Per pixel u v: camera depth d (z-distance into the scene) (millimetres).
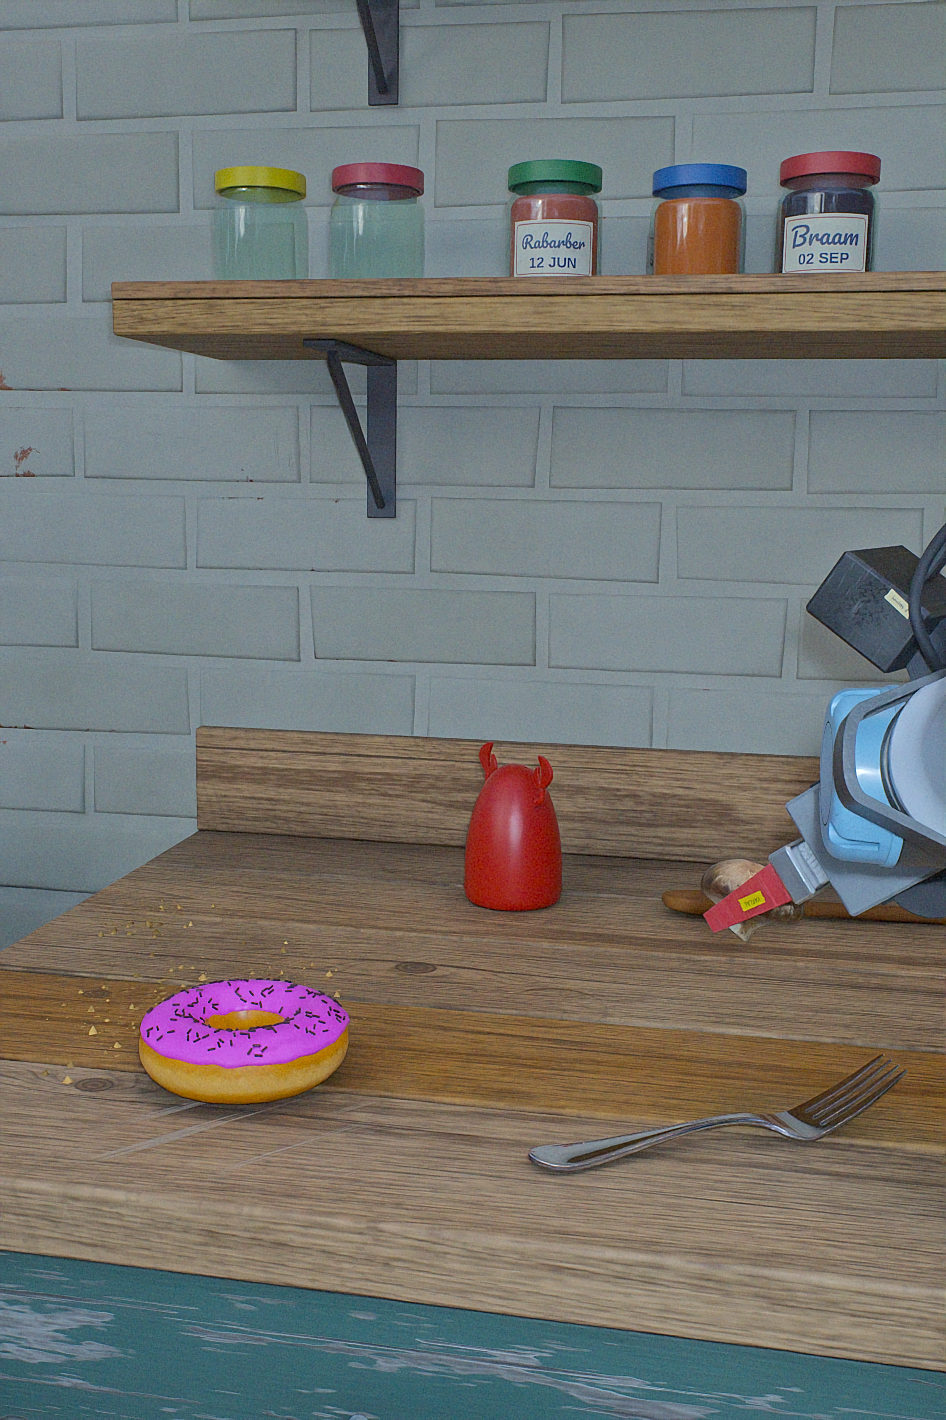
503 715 1181
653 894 1059
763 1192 615
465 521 1161
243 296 962
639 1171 632
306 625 1205
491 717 1183
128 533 1222
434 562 1172
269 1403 618
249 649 1216
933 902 608
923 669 606
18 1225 618
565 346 1013
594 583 1152
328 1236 589
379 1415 608
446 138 1119
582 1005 831
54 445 1223
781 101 1069
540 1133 667
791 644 1128
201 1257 602
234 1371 619
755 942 951
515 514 1153
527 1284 575
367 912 1004
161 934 949
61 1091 705
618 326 916
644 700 1156
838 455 1097
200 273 1174
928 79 1045
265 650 1213
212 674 1226
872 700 462
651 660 1149
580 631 1157
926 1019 818
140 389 1201
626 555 1140
